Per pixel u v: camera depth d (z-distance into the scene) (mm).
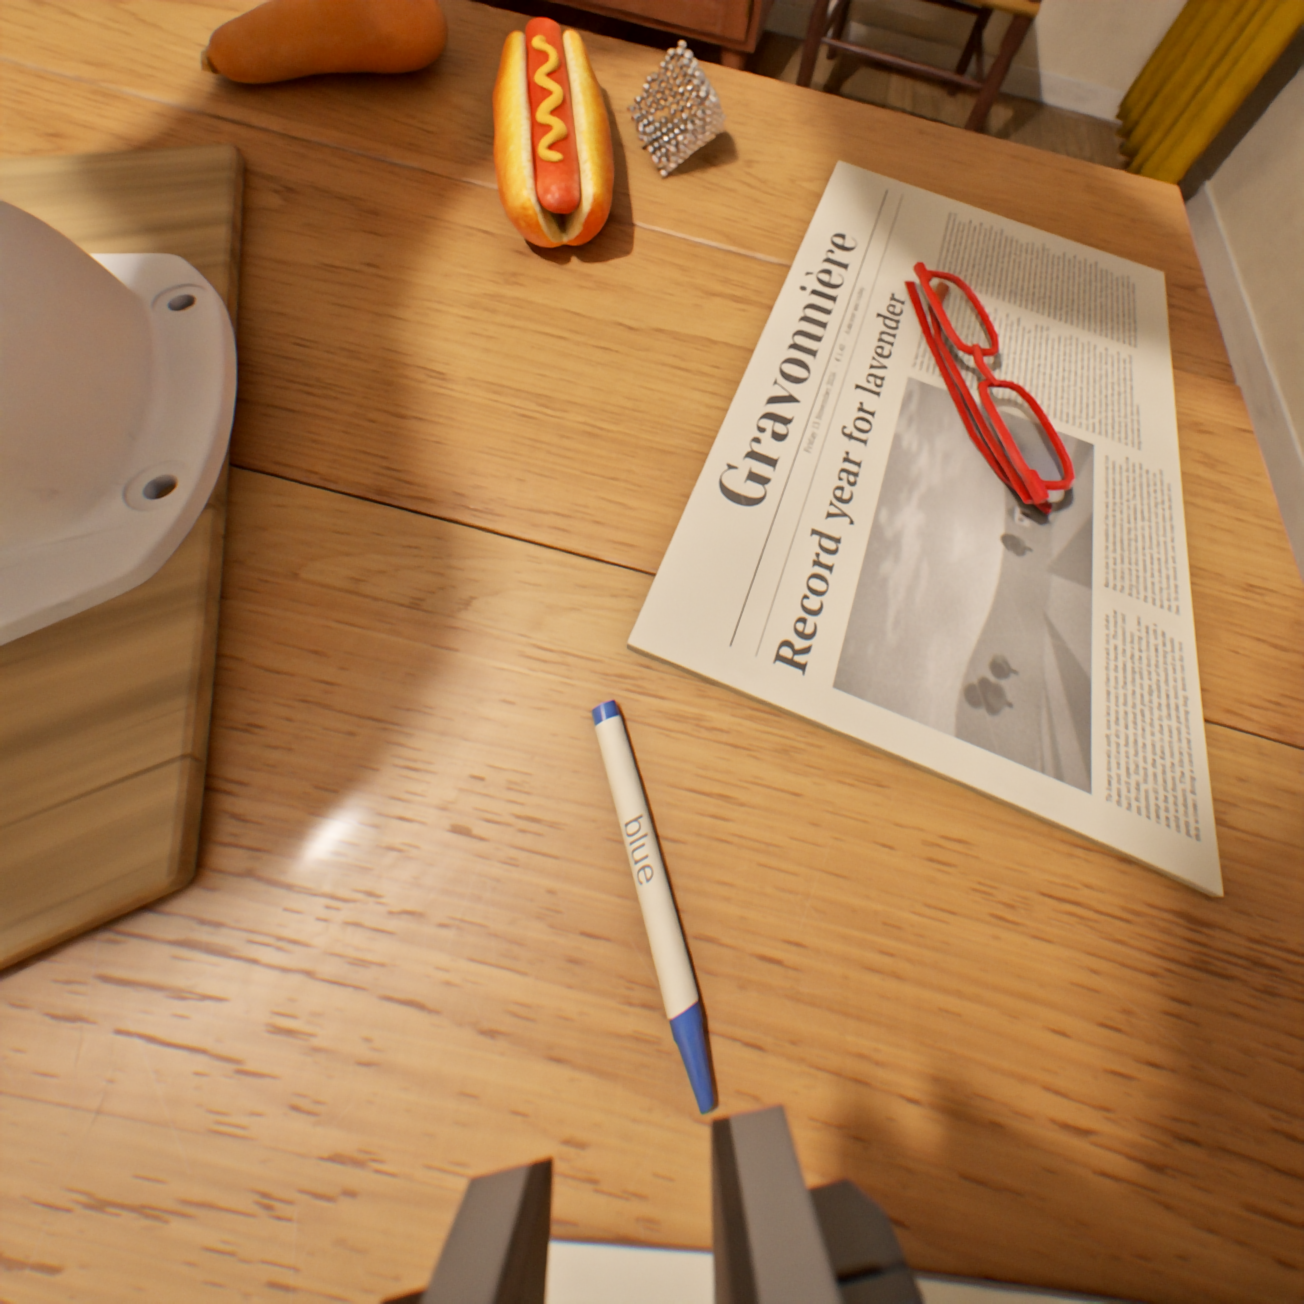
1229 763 251
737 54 1602
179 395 249
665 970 188
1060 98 1972
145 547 218
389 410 282
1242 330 1434
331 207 344
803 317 342
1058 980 207
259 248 322
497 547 256
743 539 267
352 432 274
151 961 182
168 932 185
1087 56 1883
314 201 345
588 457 284
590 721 226
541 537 261
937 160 453
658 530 270
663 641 239
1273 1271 182
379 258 329
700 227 378
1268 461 1275
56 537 215
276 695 218
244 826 198
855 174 419
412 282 324
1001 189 444
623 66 461
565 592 250
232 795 202
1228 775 249
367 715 218
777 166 422
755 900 206
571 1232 167
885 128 466
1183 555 294
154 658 208
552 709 227
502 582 248
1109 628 269
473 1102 175
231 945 185
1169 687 258
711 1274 164
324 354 293
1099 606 274
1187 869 224
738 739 230
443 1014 183
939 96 1922
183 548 227
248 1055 175
